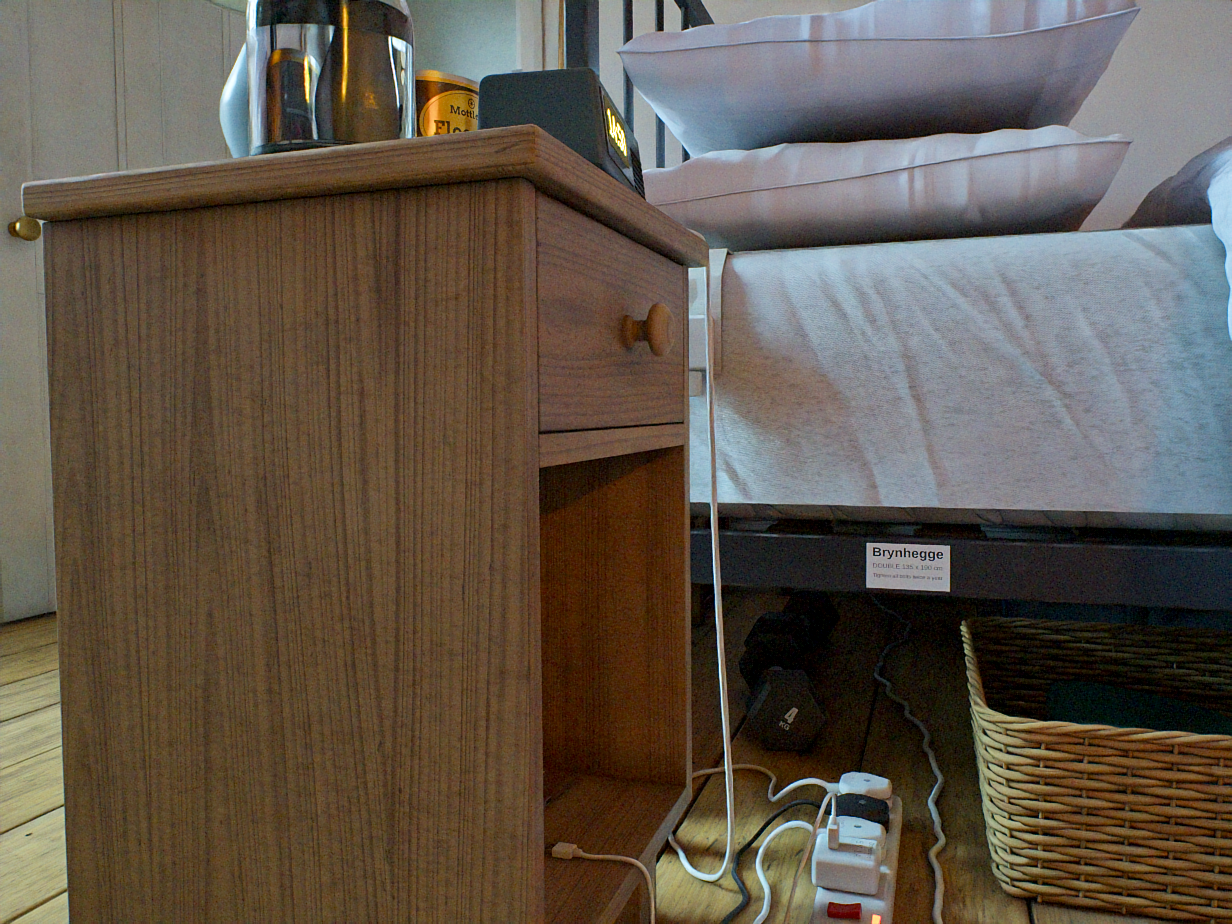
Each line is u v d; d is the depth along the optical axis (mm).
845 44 860
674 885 877
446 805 516
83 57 2145
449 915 518
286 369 536
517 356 489
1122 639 1161
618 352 631
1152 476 770
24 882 896
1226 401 750
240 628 555
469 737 509
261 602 549
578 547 831
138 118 2276
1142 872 805
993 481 809
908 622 1892
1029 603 1657
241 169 521
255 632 551
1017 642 1196
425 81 699
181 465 563
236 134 654
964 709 1373
